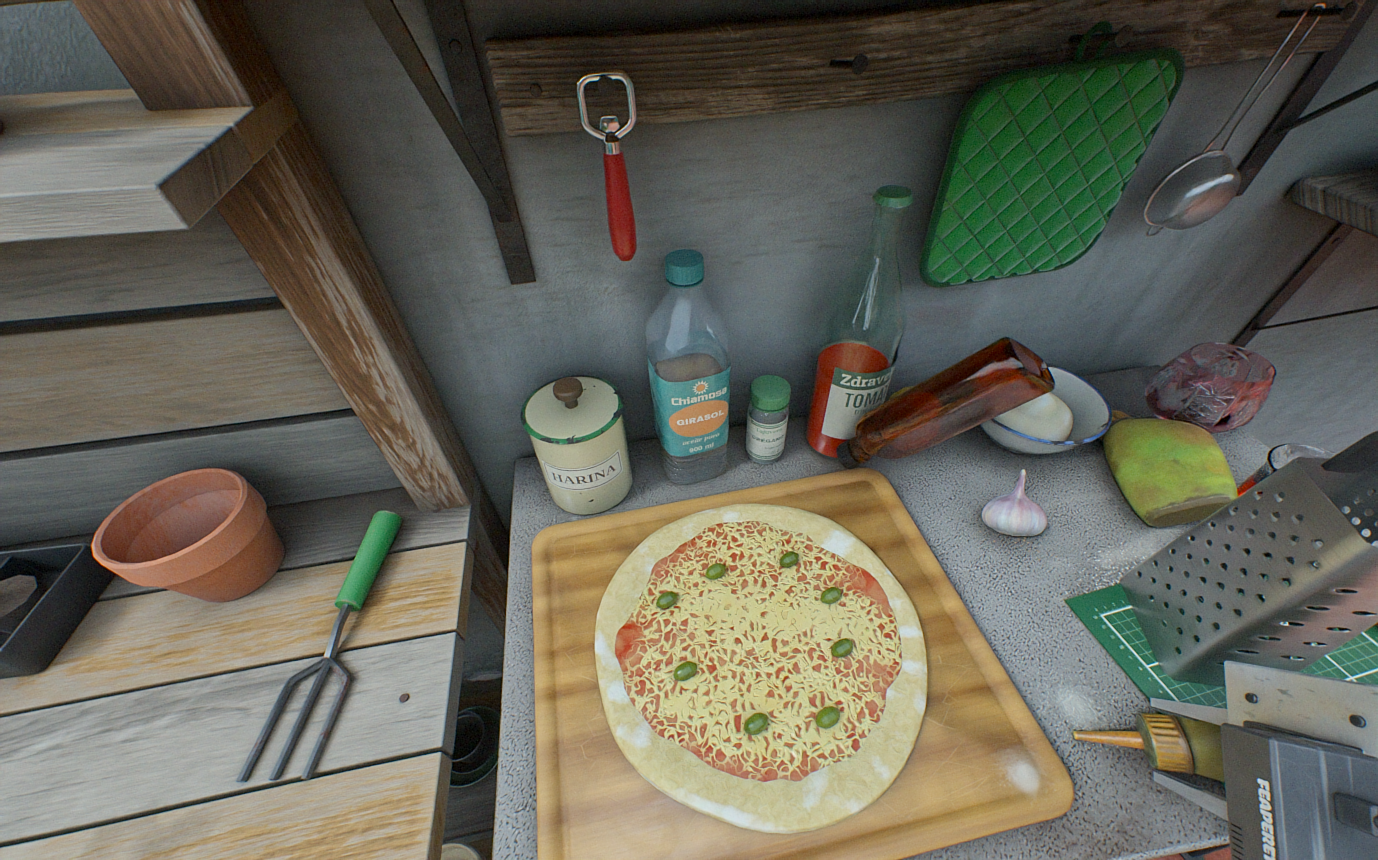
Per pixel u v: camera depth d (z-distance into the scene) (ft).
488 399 2.063
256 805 1.468
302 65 1.282
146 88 1.097
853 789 1.310
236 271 1.487
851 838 1.293
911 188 1.751
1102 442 2.214
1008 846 1.328
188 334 1.590
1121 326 2.376
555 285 1.779
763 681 1.492
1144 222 2.007
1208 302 2.364
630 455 2.245
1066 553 1.870
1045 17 1.420
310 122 1.359
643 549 1.794
